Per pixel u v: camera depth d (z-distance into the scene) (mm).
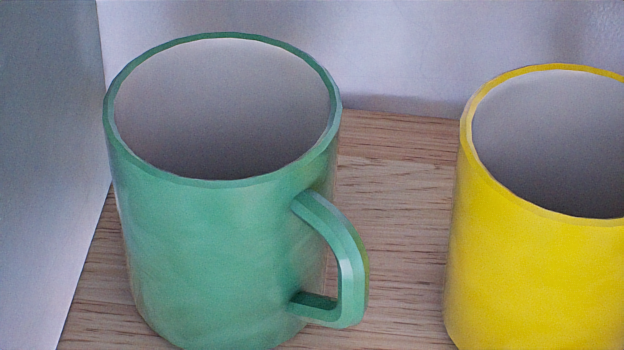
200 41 428
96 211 571
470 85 542
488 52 528
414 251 481
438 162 519
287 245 404
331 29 530
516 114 430
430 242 485
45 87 467
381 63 539
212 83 442
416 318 456
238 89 444
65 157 507
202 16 533
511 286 396
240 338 430
